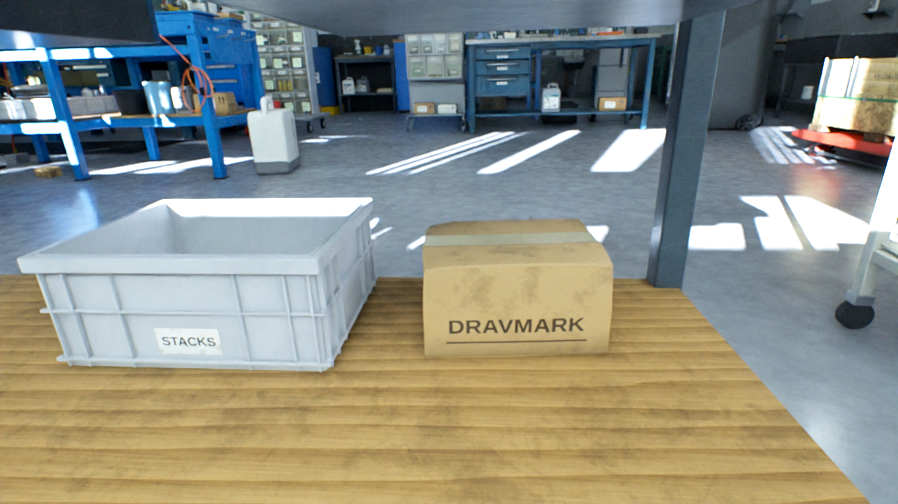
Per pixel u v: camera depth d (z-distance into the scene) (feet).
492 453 1.642
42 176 10.819
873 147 8.691
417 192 8.383
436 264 2.107
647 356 2.168
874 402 2.892
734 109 14.832
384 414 1.846
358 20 1.862
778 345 3.507
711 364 2.096
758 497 1.445
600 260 2.084
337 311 2.266
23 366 2.233
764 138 13.332
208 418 1.853
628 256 5.250
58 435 1.787
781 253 5.208
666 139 2.645
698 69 2.405
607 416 1.801
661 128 16.186
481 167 10.429
